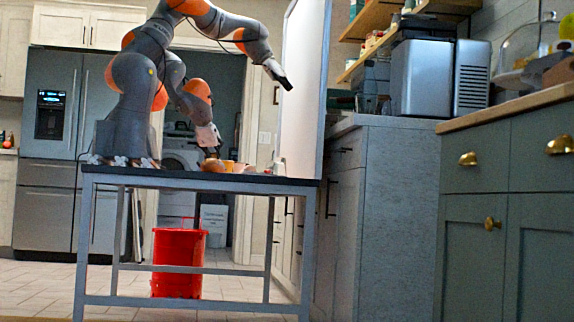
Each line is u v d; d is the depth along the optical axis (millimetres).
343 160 2899
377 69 3312
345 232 2782
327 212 2951
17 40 6777
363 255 2539
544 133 1506
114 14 6611
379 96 2671
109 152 3116
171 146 9462
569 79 1427
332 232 3013
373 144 2560
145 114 3167
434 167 2578
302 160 3431
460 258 1968
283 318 4024
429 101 2603
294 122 3795
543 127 1512
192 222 9449
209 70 10402
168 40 3297
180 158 9422
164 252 4360
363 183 2552
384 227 2551
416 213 2564
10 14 6774
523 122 1610
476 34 3250
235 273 4275
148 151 3173
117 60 3171
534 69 1735
